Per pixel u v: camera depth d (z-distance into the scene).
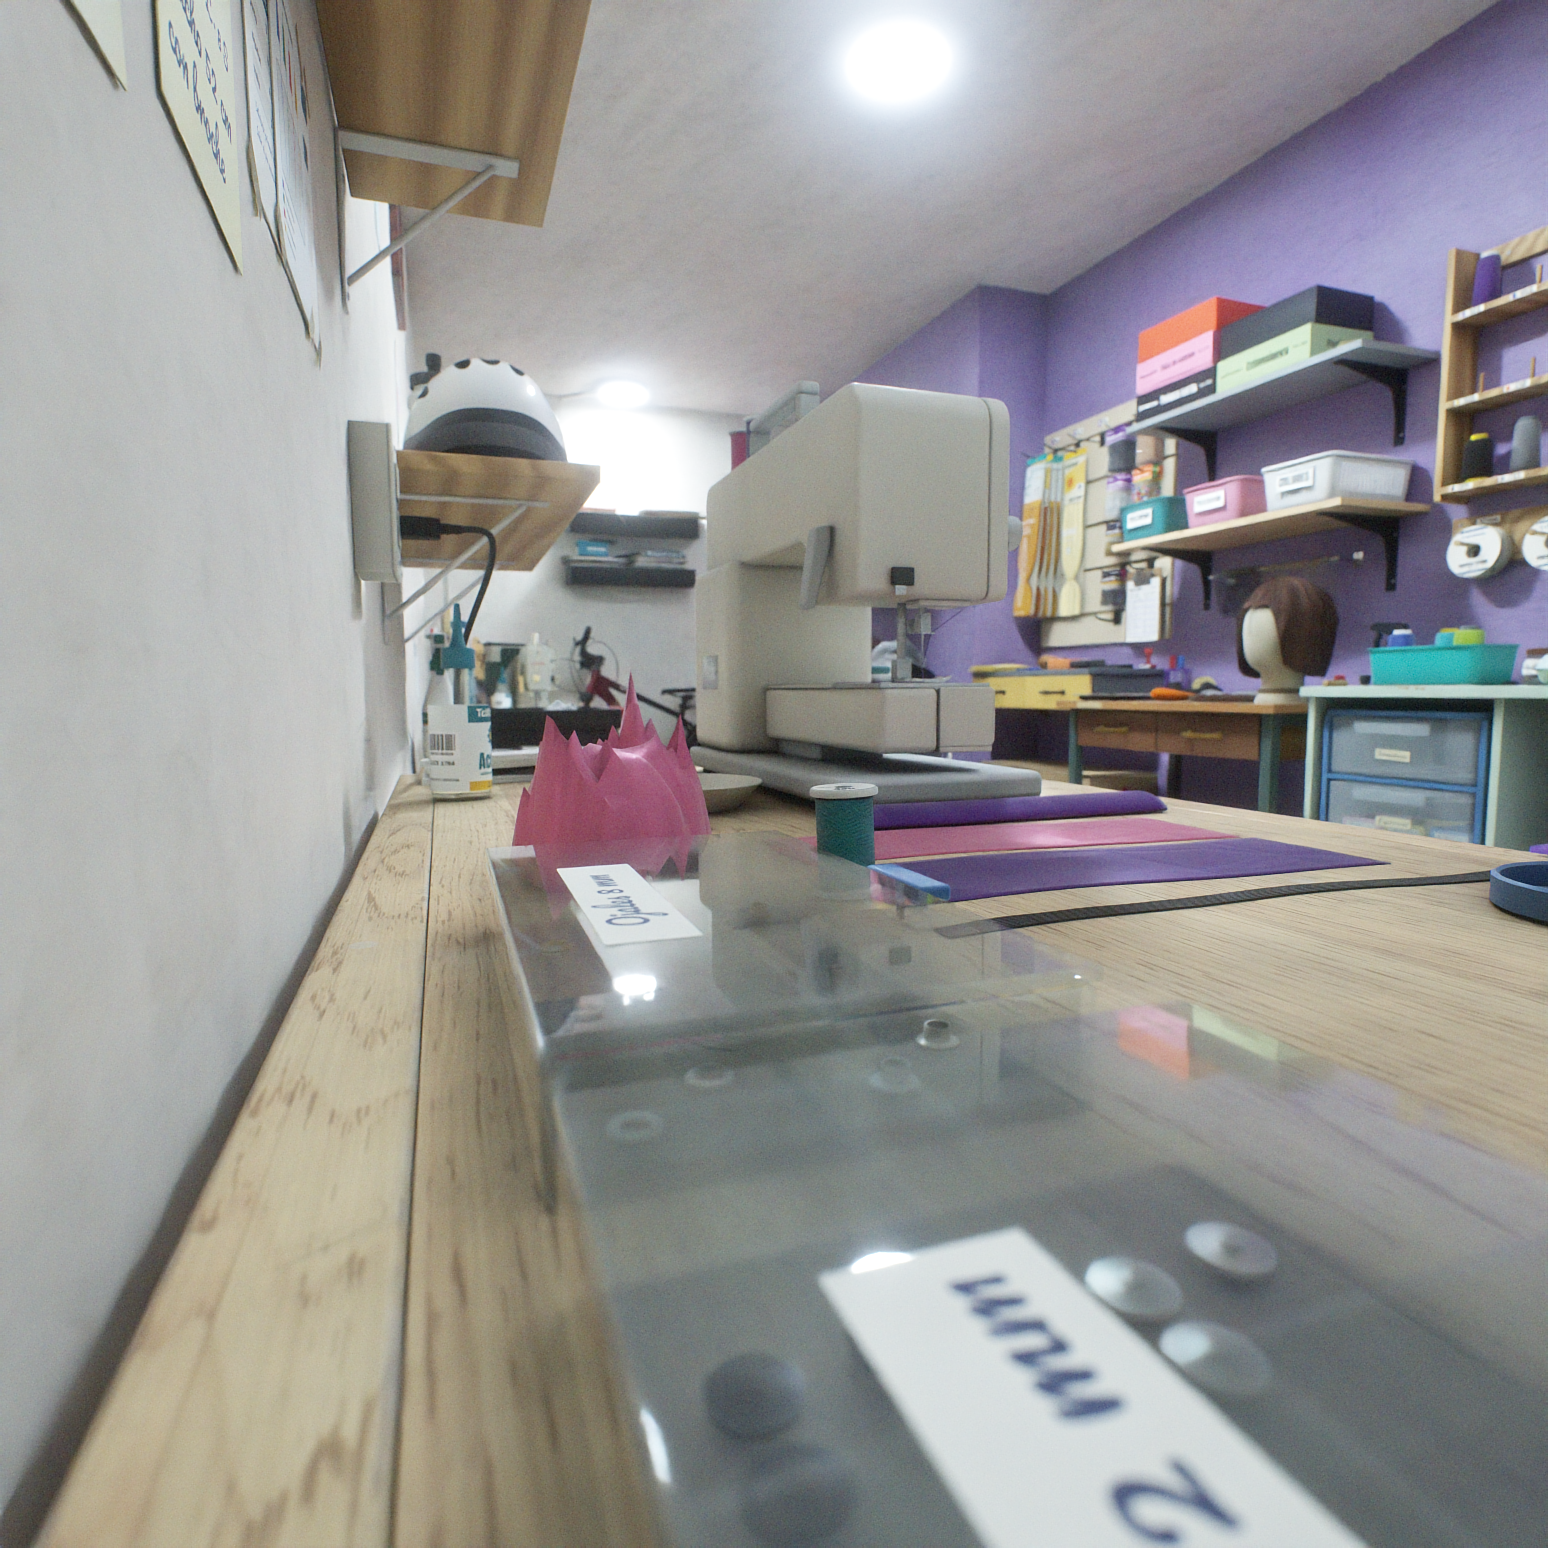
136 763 0.199
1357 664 2.436
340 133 0.719
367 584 0.882
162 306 0.232
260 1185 0.159
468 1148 0.172
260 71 0.384
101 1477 0.100
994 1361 0.075
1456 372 2.106
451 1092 0.196
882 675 3.785
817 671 0.850
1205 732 2.341
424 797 0.729
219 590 0.281
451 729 0.696
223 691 0.281
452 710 0.695
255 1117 0.184
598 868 0.283
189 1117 0.228
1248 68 2.284
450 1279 0.134
